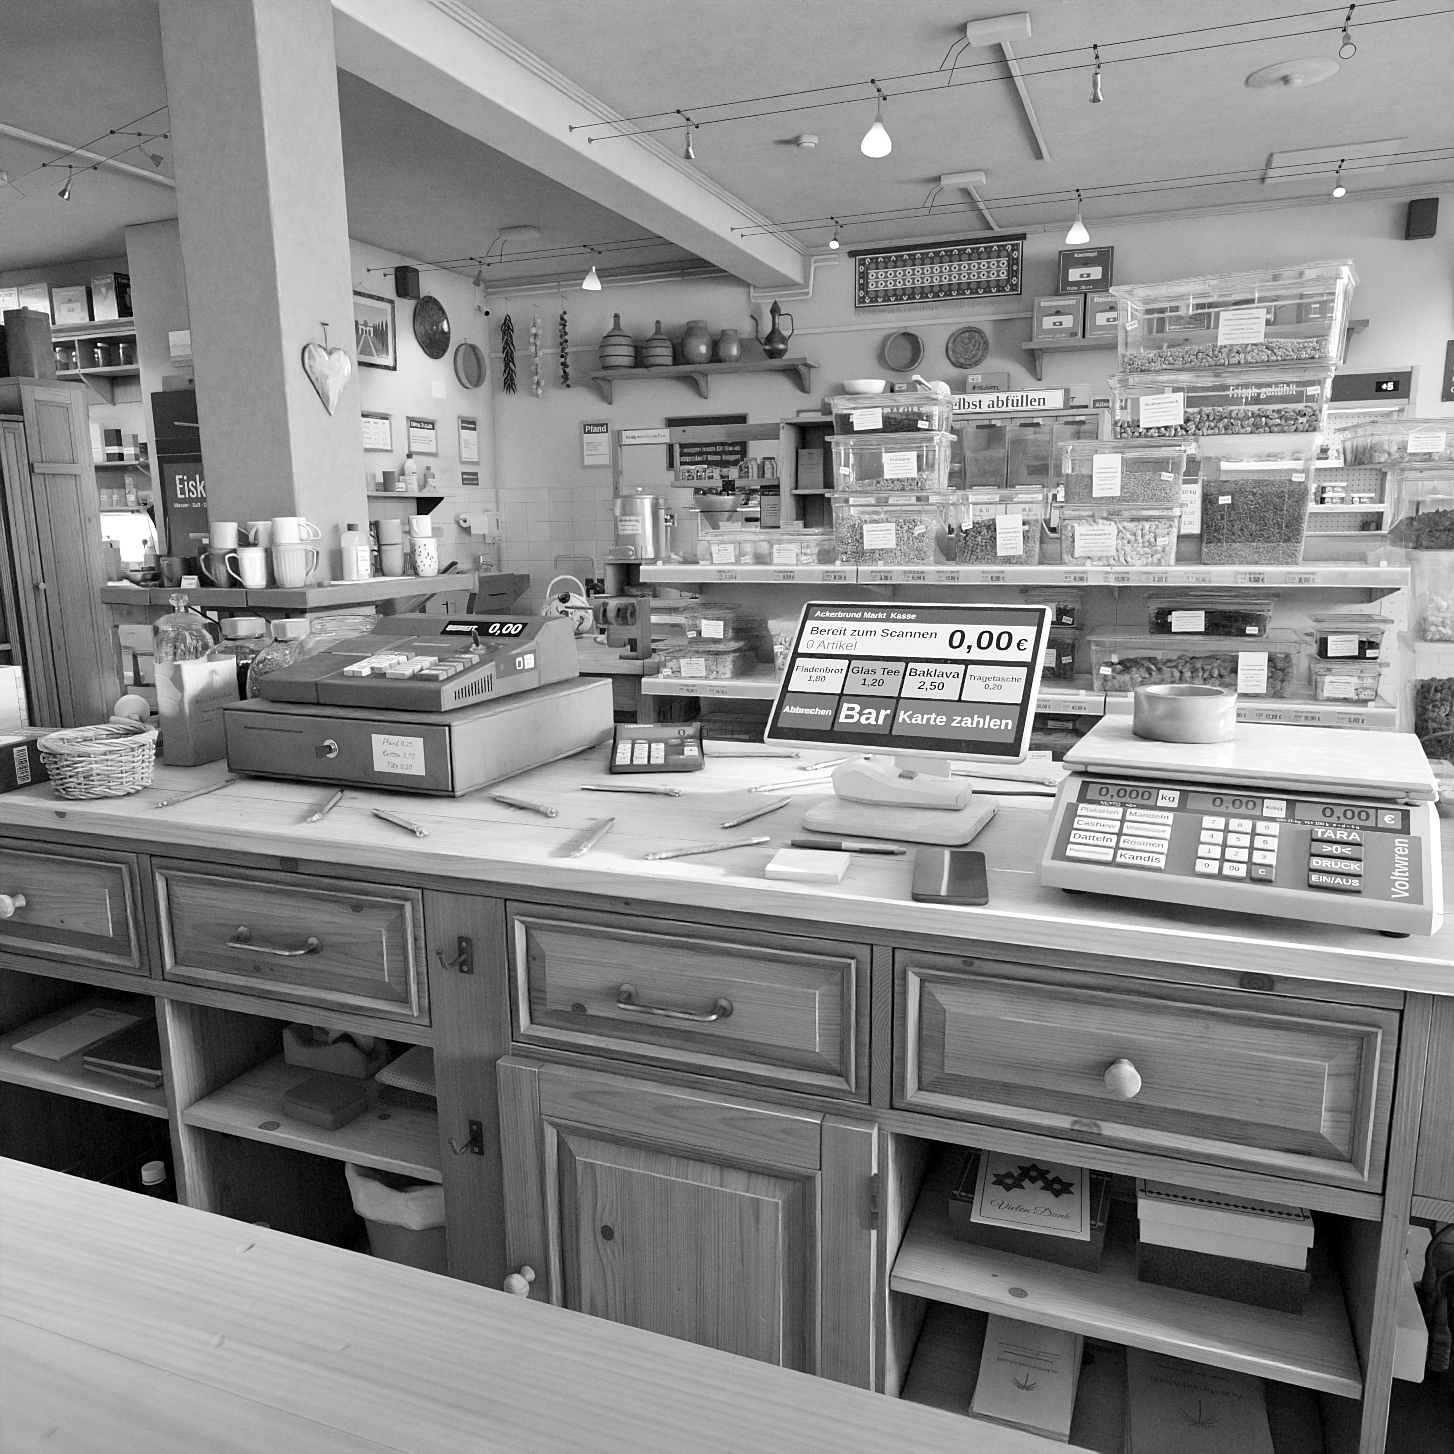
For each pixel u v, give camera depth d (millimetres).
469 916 1304
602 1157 1274
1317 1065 989
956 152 5703
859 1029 1150
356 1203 1584
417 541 3727
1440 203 6425
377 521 3708
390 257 7630
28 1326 314
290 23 3250
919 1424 275
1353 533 3082
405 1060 1612
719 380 8146
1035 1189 1250
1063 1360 1302
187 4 3208
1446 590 3027
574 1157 1287
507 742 1581
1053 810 1128
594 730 1796
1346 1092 989
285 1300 323
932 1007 1115
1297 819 1037
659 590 6002
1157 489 2867
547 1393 287
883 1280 1193
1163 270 6992
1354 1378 1042
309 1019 1425
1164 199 6637
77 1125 1929
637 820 1393
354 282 7313
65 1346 306
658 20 4126
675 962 1211
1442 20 4233
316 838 1343
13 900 1553
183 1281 331
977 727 1269
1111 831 1075
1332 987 980
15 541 4473
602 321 8391
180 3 3216
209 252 3332
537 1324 311
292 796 1542
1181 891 1016
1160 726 1209
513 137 4671
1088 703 2966
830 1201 1174
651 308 8235
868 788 1375
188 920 1460
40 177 5873
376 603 3694
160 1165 1704
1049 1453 266
